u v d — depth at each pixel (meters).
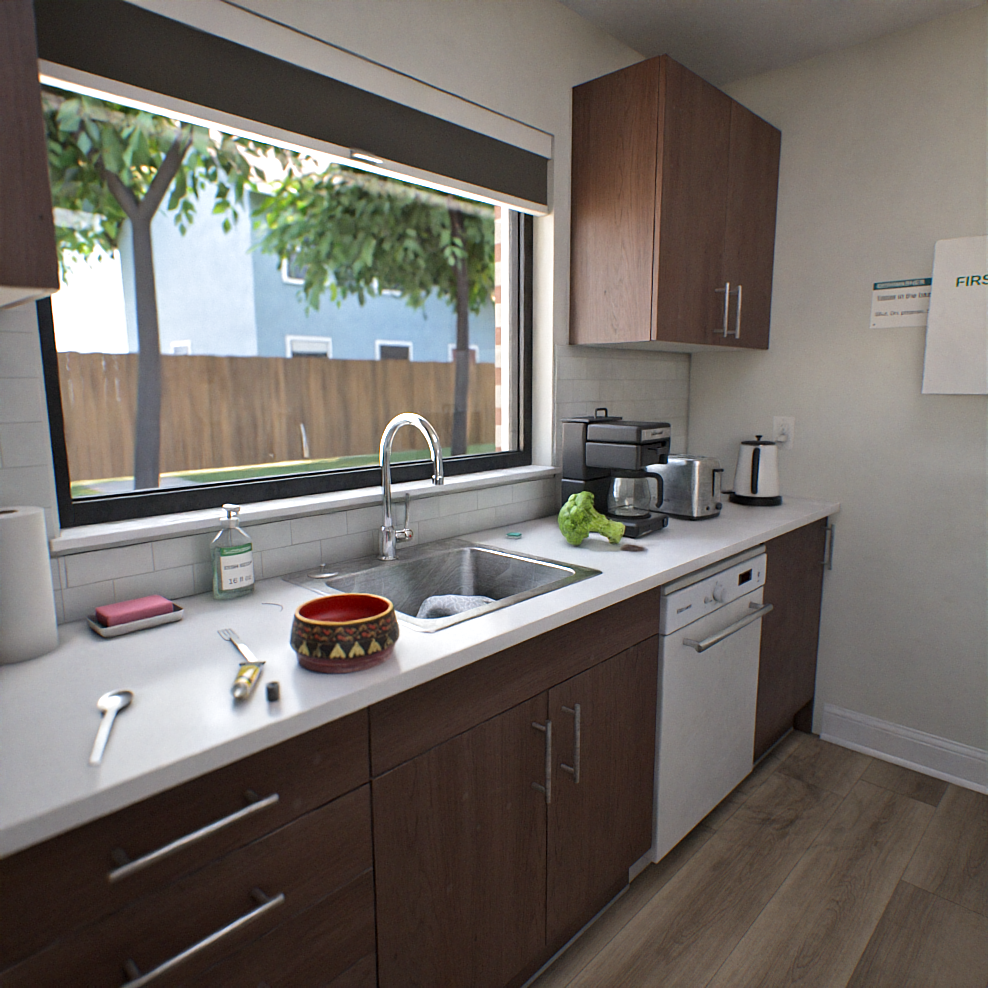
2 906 0.710
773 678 2.272
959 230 2.137
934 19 2.118
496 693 1.248
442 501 1.879
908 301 2.249
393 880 1.110
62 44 1.166
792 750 2.512
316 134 1.521
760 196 2.379
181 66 1.303
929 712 2.353
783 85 2.440
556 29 2.022
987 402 2.139
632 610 1.566
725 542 1.850
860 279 2.343
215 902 0.885
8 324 1.129
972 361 2.029
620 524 1.819
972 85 2.073
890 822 2.099
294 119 1.484
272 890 0.945
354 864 1.047
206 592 1.421
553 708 1.382
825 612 2.554
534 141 2.013
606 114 2.009
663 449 1.906
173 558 1.365
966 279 2.015
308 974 1.006
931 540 2.288
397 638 1.075
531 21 1.943
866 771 2.375
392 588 1.633
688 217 2.043
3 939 0.713
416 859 1.143
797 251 2.473
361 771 1.037
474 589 1.798
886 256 2.282
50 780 0.747
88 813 0.723
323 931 1.017
